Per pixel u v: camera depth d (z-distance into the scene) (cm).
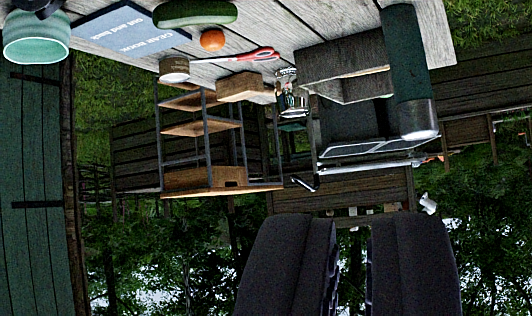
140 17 70.3
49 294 204.5
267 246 5.6
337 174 384.4
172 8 65.3
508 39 287.7
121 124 502.9
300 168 404.4
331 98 114.8
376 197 364.9
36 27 57.7
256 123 477.5
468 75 313.8
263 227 6.2
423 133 73.7
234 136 410.9
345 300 1719.1
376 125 191.5
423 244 5.1
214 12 68.3
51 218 214.7
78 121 449.5
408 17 75.9
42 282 202.2
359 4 76.4
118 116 459.1
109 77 324.5
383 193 361.9
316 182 295.7
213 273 2228.6
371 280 5.4
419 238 5.2
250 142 459.5
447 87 322.7
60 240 217.4
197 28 81.4
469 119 317.4
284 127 432.8
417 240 5.2
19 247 194.0
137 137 481.6
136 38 79.1
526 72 288.4
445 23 87.2
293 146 680.3
